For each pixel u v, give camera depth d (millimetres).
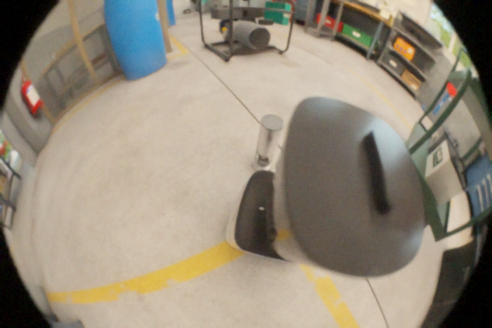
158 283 320
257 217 200
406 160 84
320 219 63
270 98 708
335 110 102
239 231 190
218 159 528
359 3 1113
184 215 430
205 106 662
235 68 863
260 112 652
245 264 372
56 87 627
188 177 491
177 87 749
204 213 437
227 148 551
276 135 351
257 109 661
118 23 410
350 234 59
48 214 318
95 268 290
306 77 862
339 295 311
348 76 994
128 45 585
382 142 78
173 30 1795
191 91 725
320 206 66
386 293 275
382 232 58
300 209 65
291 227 62
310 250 56
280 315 294
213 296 321
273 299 321
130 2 332
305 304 308
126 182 467
